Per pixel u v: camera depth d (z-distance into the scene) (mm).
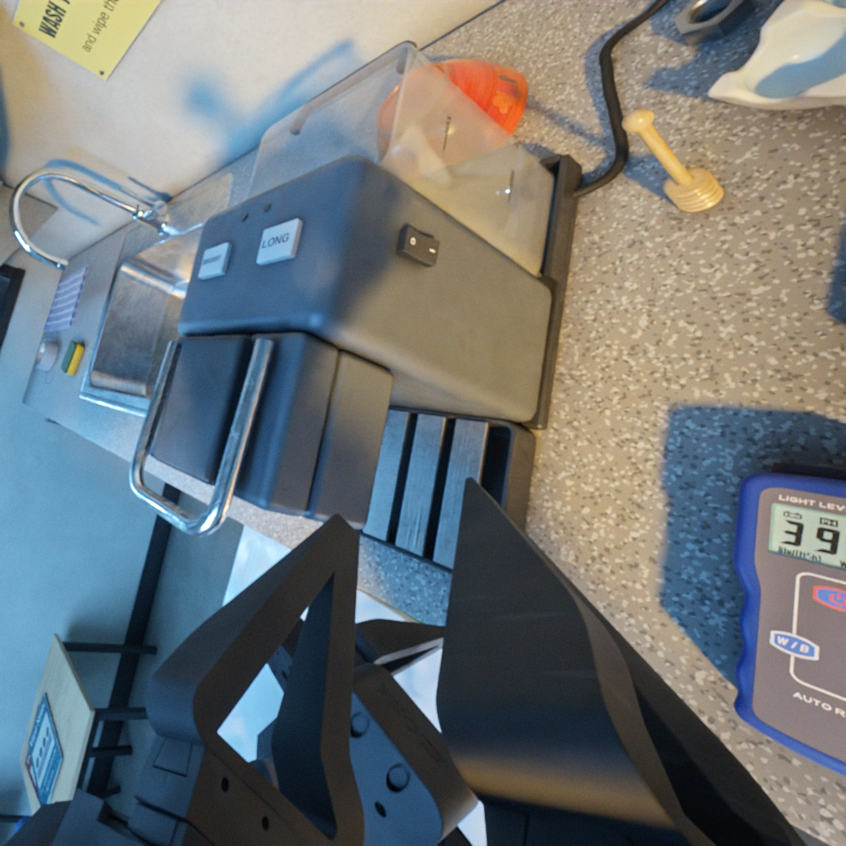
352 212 250
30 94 881
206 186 948
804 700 201
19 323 1899
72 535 1980
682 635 255
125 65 736
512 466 319
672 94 331
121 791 1932
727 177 294
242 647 108
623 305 319
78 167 1113
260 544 657
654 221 319
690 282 294
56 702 1661
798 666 205
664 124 330
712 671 243
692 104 320
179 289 1286
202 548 1949
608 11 385
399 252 262
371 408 267
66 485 1973
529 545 79
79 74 787
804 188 265
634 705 54
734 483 255
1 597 1849
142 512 2126
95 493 2029
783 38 274
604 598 285
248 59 656
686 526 266
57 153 1075
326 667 117
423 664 437
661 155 275
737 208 286
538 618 64
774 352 257
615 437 303
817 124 268
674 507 272
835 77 265
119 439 955
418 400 353
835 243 250
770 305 263
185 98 772
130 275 1284
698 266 293
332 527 140
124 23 648
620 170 340
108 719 1503
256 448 249
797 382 247
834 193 256
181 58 689
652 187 325
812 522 213
